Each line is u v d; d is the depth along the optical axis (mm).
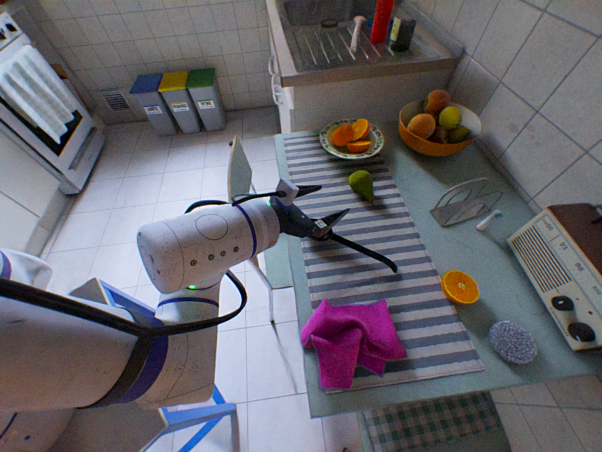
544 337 474
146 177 1859
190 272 315
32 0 1558
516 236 552
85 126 1848
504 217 631
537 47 583
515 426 787
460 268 560
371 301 526
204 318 385
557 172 575
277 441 978
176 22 1735
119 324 242
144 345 271
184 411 618
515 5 620
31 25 1637
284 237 979
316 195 699
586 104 507
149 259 308
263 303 1287
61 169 1595
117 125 2263
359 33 963
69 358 212
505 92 676
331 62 837
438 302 519
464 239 600
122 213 1672
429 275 553
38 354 194
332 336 488
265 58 1989
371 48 883
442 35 859
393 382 444
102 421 518
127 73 1954
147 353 275
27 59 1395
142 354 269
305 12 1255
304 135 855
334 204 678
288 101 913
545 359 454
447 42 841
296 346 1166
